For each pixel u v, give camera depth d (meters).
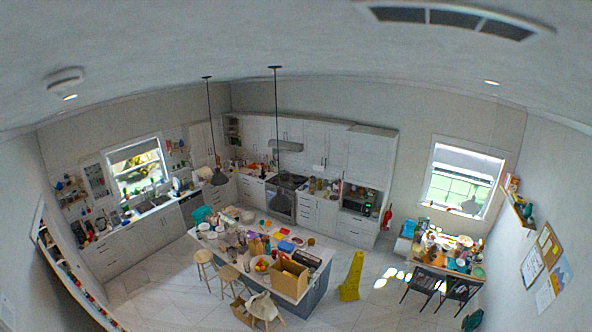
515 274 1.373
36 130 1.655
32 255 0.720
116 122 2.950
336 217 3.770
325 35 0.538
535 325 0.624
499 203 2.365
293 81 3.934
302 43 0.671
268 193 4.385
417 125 2.924
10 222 0.544
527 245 1.323
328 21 0.396
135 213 3.315
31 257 0.691
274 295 2.687
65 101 0.874
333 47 0.734
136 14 0.215
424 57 0.676
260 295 2.098
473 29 0.230
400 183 3.434
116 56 0.412
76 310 1.016
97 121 2.630
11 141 0.774
